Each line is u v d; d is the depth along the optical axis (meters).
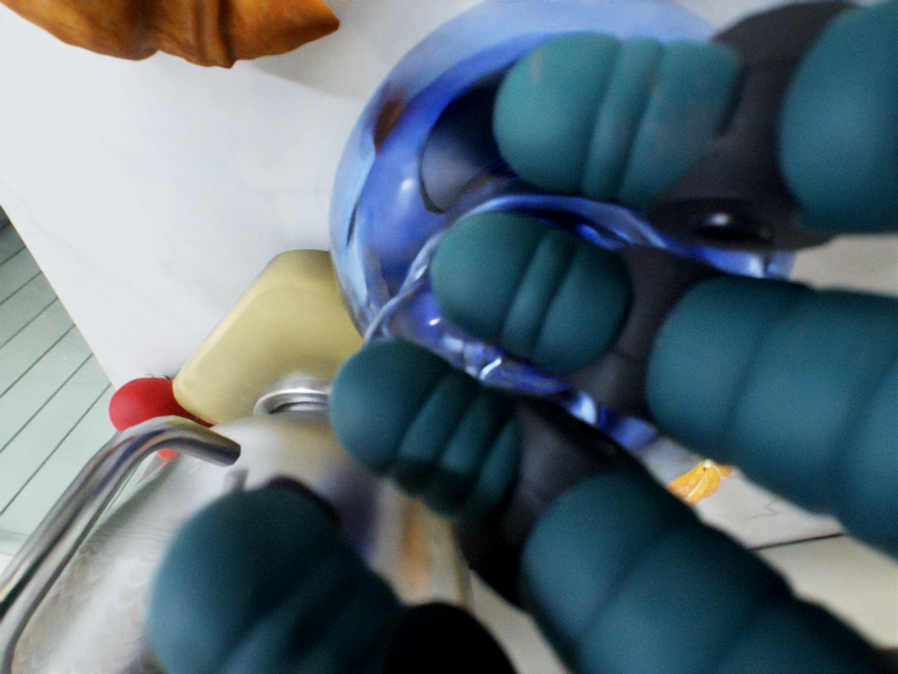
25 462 0.939
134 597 0.129
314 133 0.155
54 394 1.036
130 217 0.204
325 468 0.171
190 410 0.293
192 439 0.140
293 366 0.219
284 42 0.116
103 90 0.156
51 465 0.951
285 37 0.114
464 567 0.196
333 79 0.139
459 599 0.175
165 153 0.172
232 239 0.204
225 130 0.160
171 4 0.102
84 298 0.265
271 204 0.184
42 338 1.098
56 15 0.096
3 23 0.144
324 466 0.172
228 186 0.180
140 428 0.125
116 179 0.187
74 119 0.168
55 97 0.162
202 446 0.145
